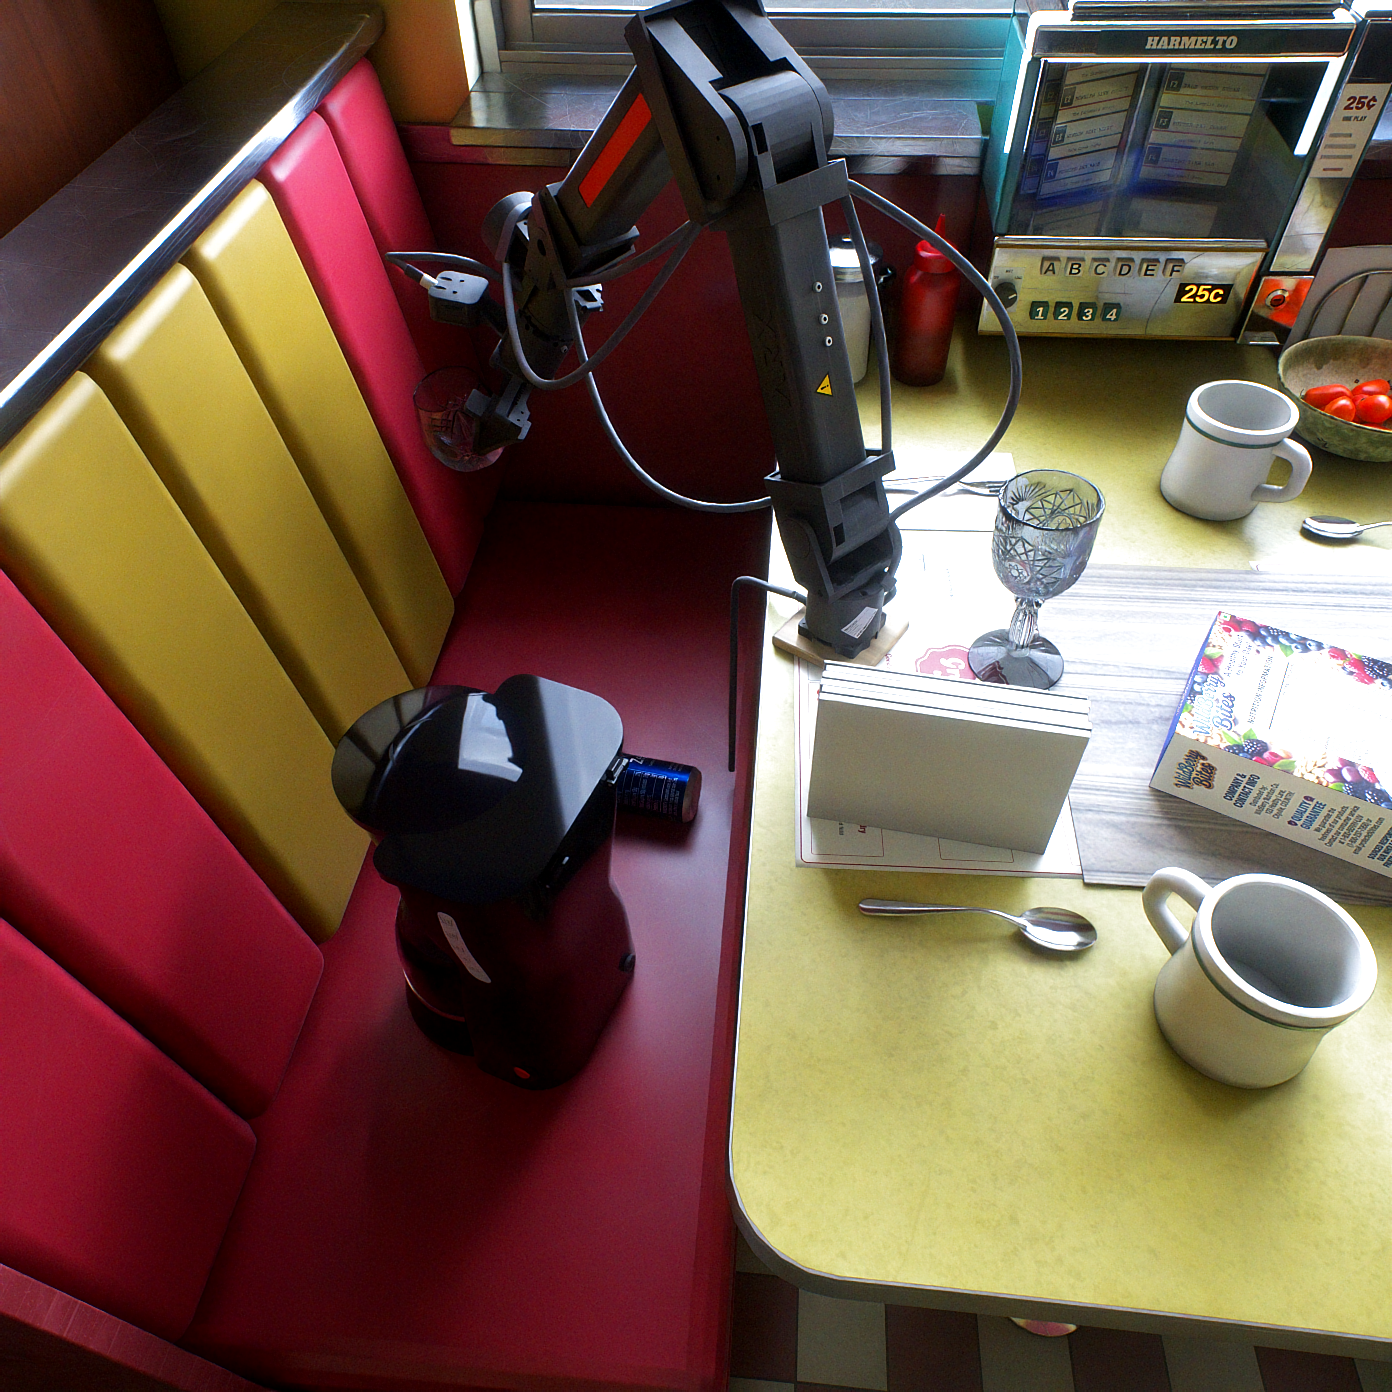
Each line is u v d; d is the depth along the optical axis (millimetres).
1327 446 1017
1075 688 840
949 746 677
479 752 757
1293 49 910
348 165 1058
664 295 1285
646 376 1367
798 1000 666
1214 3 907
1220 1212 581
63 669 657
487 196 1219
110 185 786
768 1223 579
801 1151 604
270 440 886
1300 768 707
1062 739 651
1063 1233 575
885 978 676
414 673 1138
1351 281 1087
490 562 1407
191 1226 748
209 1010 775
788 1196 588
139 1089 704
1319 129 955
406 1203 864
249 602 860
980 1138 608
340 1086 930
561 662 1279
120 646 705
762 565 1400
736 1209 590
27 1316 591
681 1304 812
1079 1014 658
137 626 721
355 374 1051
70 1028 650
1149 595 913
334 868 950
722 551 1417
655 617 1331
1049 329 1104
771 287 704
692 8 686
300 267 947
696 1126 902
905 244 1215
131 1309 695
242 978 814
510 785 745
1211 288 1060
